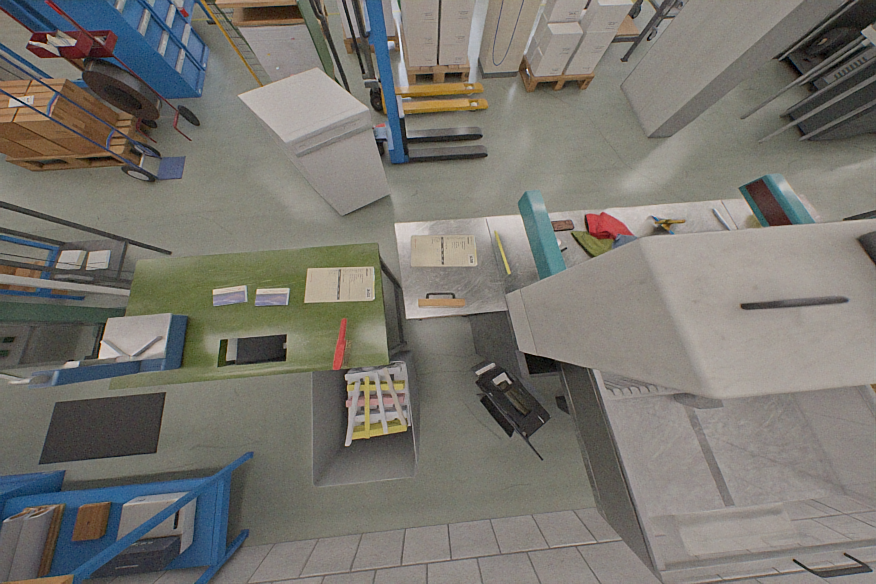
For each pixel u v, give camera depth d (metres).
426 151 2.134
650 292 0.327
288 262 0.950
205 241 1.957
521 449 1.542
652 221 1.016
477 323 1.513
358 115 1.231
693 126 2.358
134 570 1.083
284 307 0.897
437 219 2.032
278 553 1.321
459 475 1.499
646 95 2.260
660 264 0.315
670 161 2.230
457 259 0.955
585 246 0.965
